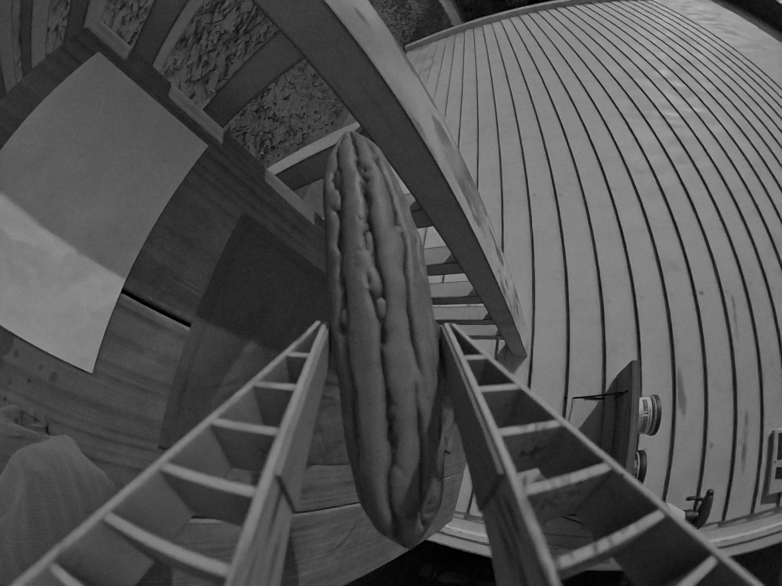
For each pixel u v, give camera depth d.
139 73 0.118
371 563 0.298
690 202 0.558
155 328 0.146
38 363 0.075
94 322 0.110
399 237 0.094
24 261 0.071
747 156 0.408
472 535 0.524
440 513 0.503
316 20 0.128
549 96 1.107
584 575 2.857
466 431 0.062
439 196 0.265
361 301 0.085
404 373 0.080
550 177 0.915
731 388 0.324
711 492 0.215
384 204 0.098
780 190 0.296
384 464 0.074
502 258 0.433
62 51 0.061
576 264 0.732
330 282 0.095
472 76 1.560
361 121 0.204
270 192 0.229
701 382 0.391
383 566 1.534
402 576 1.745
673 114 0.669
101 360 0.112
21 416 0.057
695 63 0.622
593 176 0.810
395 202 0.103
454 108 1.455
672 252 0.559
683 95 0.647
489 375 0.076
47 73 0.058
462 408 0.067
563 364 0.643
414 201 0.329
